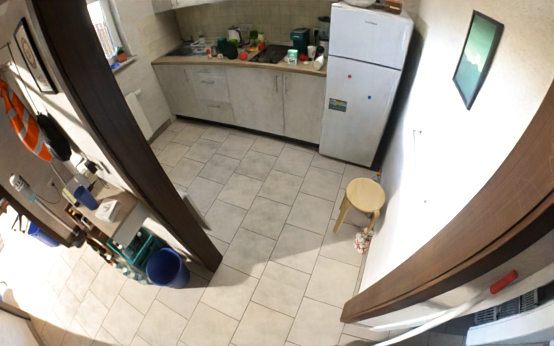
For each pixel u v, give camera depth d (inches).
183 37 95.39
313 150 93.79
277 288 60.06
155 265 57.94
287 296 58.47
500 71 13.74
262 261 65.42
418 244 28.45
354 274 61.15
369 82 59.41
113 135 23.46
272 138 99.62
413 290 20.59
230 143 98.96
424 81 42.99
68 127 26.43
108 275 61.27
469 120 20.65
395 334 48.53
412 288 20.75
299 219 73.92
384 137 93.78
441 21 31.49
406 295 21.80
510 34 10.92
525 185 8.26
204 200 80.26
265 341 50.68
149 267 55.18
